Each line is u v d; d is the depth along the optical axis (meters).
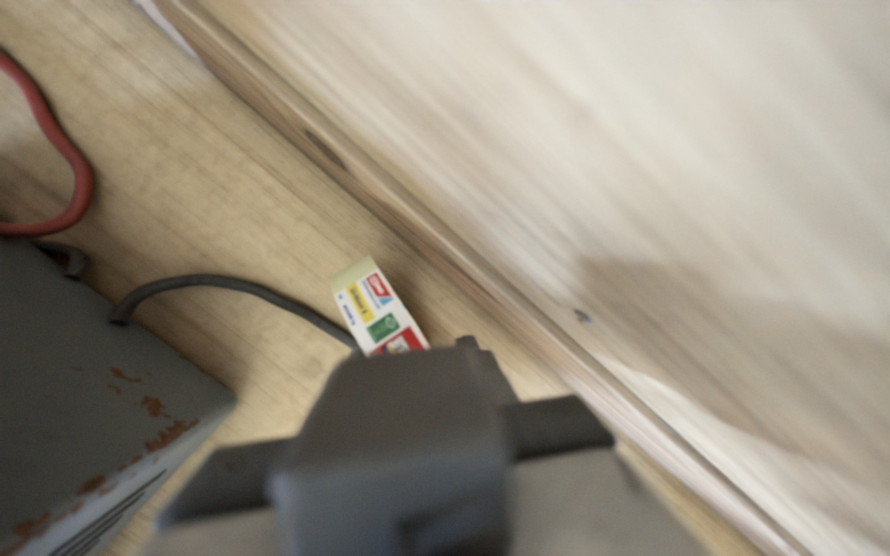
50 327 0.153
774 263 0.051
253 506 0.060
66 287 0.183
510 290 0.167
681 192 0.052
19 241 0.187
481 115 0.071
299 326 0.235
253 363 0.226
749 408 0.097
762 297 0.058
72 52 0.217
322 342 0.237
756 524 0.203
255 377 0.226
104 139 0.217
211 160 0.230
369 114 0.113
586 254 0.089
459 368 0.062
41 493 0.100
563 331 0.172
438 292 0.259
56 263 0.195
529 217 0.094
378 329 0.140
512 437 0.073
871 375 0.056
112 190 0.216
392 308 0.144
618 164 0.056
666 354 0.106
